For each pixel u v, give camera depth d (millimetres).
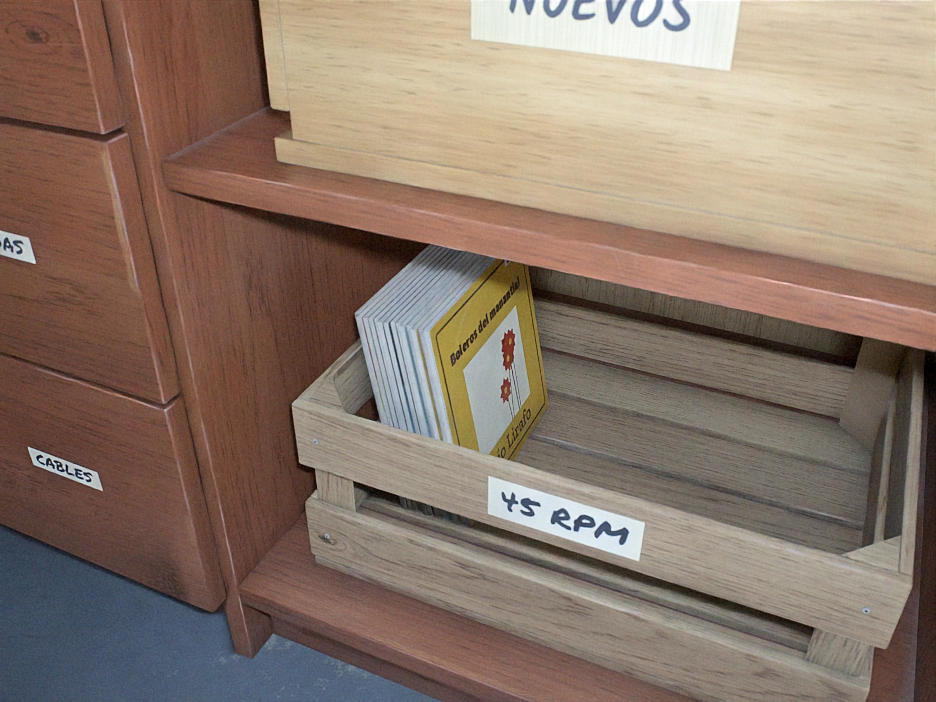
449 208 451
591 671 625
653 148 409
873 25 346
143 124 487
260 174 488
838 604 508
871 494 723
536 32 404
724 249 414
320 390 631
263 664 733
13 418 665
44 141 498
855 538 721
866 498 760
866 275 394
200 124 529
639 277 416
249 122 558
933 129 355
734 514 745
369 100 459
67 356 594
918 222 376
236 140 532
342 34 446
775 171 391
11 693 707
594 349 919
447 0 414
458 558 627
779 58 367
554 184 440
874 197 379
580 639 617
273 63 471
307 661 736
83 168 496
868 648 525
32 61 471
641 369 908
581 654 631
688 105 392
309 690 713
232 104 551
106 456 637
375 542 657
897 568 492
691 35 376
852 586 498
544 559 703
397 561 658
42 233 540
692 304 1004
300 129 486
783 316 396
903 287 385
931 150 360
